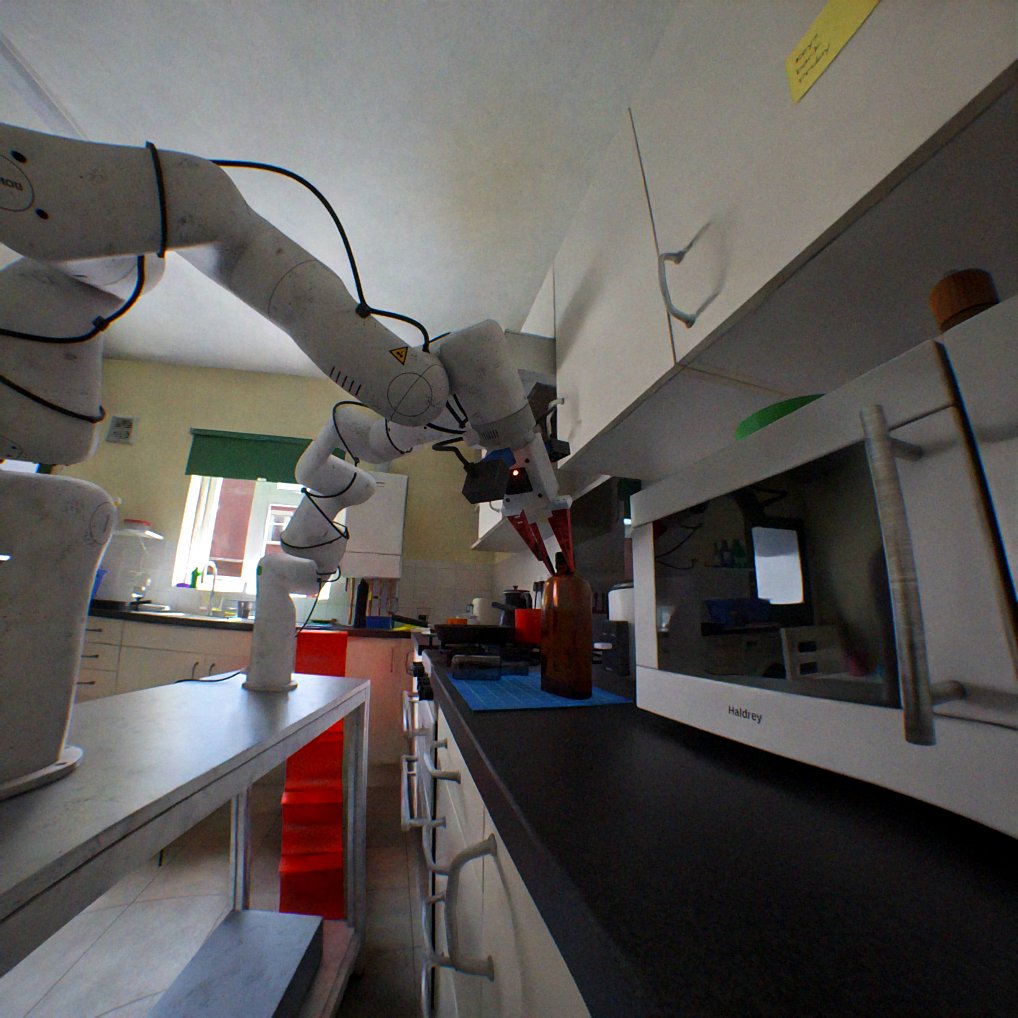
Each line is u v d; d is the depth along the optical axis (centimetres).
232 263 34.5
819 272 40.2
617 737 37.9
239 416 288.2
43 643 32.2
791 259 39.3
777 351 55.0
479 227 182.7
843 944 11.2
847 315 46.1
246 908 88.8
